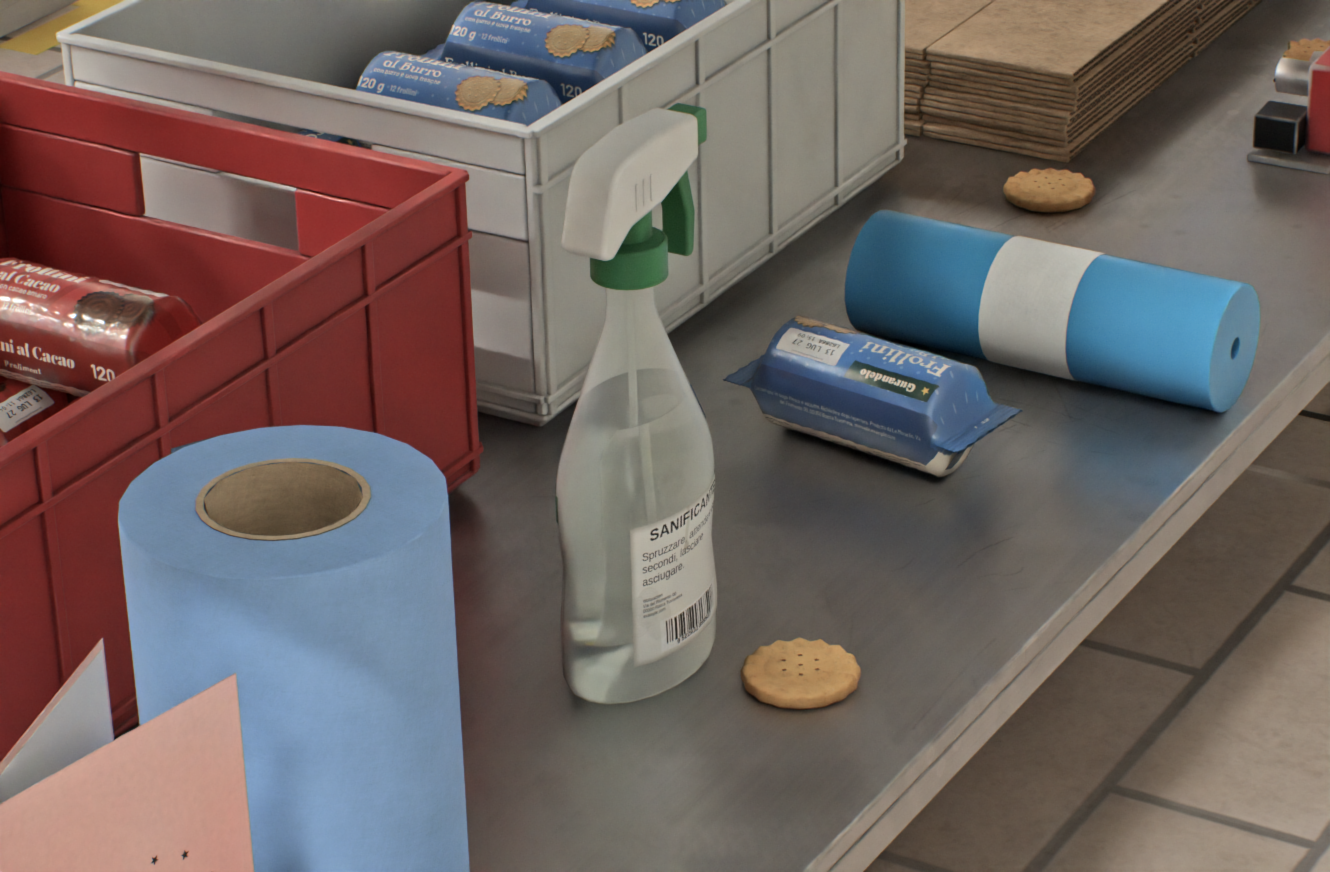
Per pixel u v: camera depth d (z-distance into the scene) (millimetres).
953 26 2163
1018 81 2104
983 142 2129
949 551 1674
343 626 1268
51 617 1464
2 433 1671
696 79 1847
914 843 1881
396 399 1660
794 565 1665
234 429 1550
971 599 1632
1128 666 2043
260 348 1554
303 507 1342
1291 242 1992
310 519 1343
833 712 1544
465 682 1575
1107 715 1994
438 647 1310
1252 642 2064
